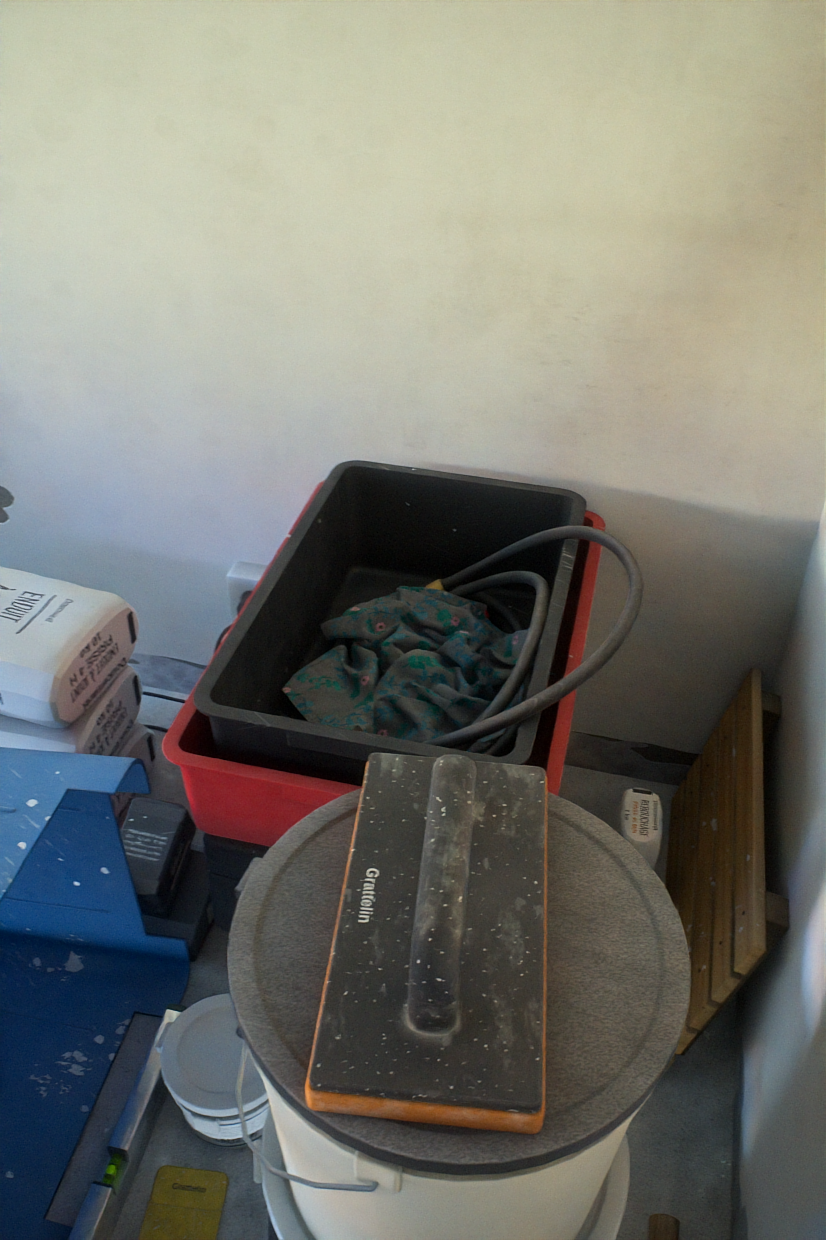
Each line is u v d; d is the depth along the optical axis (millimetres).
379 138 1190
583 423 1334
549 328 1272
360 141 1197
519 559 1398
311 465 1467
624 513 1394
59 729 1392
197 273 1340
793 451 1288
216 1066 1143
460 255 1247
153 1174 1158
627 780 1654
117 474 1557
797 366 1226
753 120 1088
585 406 1320
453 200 1211
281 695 1241
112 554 1650
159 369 1436
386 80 1152
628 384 1289
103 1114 1211
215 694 1039
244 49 1168
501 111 1143
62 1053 1263
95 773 1092
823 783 1072
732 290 1194
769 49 1046
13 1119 1196
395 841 761
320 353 1365
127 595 1693
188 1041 1165
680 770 1627
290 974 708
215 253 1319
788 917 1119
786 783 1267
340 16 1124
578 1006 693
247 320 1362
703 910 1277
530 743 976
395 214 1237
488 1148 615
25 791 1076
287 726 988
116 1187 1108
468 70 1126
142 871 1318
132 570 1660
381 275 1284
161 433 1496
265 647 1165
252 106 1202
